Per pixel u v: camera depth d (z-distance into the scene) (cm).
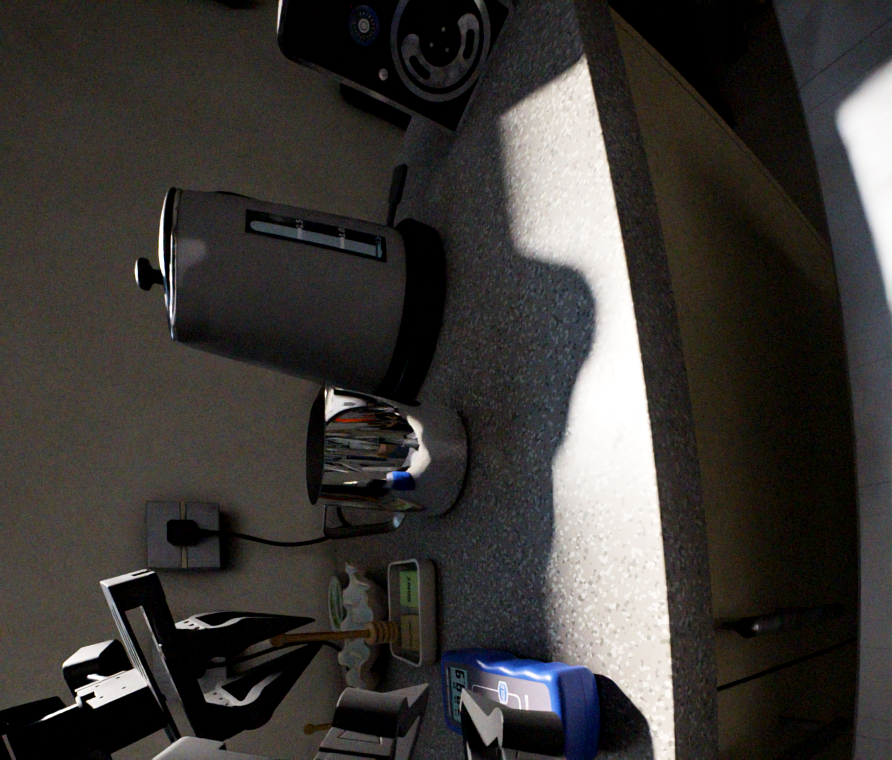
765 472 31.8
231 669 64.0
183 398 61.9
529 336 23.7
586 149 18.4
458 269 30.4
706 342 28.3
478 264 27.9
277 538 68.5
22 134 49.4
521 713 12.3
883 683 16.5
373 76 24.5
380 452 27.2
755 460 30.9
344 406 26.4
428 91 26.0
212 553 59.3
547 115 20.5
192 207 25.3
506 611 27.5
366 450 26.8
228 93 65.3
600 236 18.4
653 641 17.7
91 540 55.3
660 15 70.6
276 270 28.1
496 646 28.7
